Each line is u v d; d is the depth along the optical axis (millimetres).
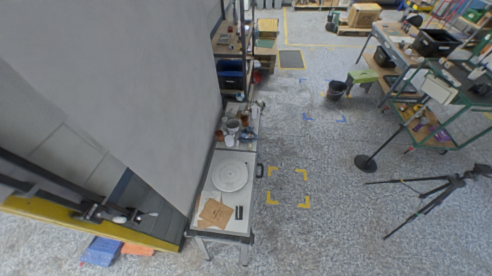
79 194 659
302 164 2233
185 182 1172
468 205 1868
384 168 2166
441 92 1268
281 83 3340
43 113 558
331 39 4473
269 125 2670
